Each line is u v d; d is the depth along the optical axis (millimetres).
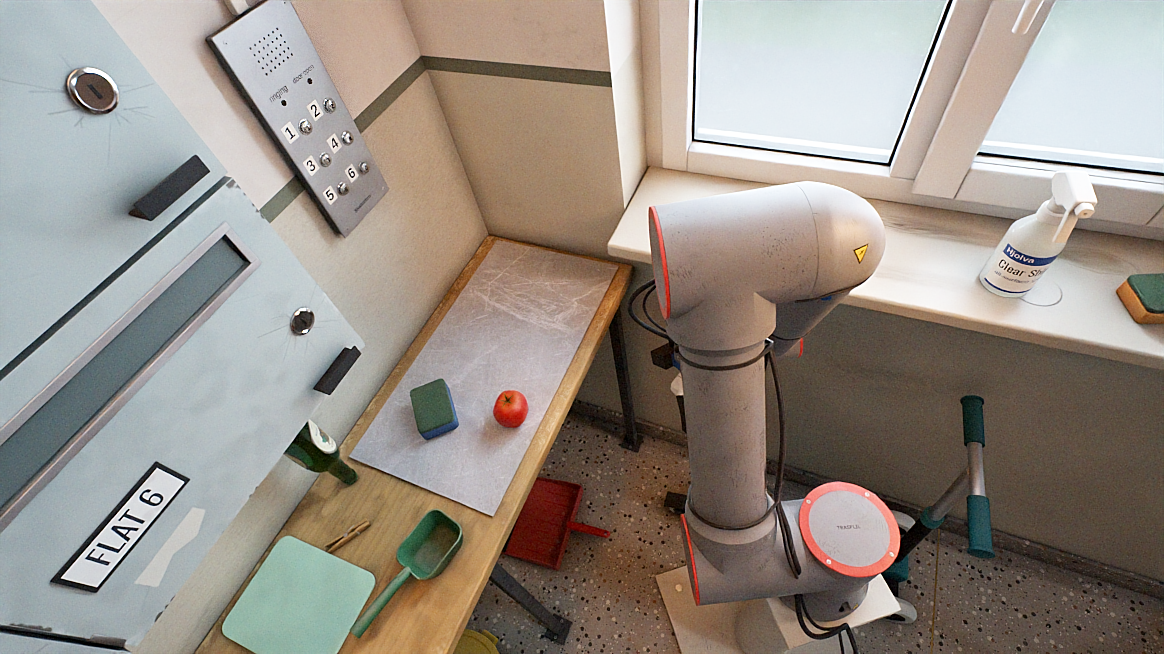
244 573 850
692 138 1023
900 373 1077
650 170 1073
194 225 411
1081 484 1124
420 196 1012
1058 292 784
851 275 516
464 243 1179
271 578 843
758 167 982
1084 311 760
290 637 788
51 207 331
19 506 352
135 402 403
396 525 871
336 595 814
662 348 1136
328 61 766
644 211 1005
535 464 900
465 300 1134
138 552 432
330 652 769
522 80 884
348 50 792
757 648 1234
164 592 461
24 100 309
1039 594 1368
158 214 366
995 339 918
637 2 837
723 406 579
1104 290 776
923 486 1371
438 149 1026
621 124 900
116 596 425
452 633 766
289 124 711
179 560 467
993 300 791
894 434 1245
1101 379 896
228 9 630
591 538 1600
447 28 863
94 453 386
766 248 492
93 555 400
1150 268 787
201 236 417
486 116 976
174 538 457
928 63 774
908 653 1334
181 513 458
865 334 1030
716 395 575
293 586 831
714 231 497
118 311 378
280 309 498
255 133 695
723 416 585
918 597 1400
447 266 1143
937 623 1362
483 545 833
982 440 948
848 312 1003
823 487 711
